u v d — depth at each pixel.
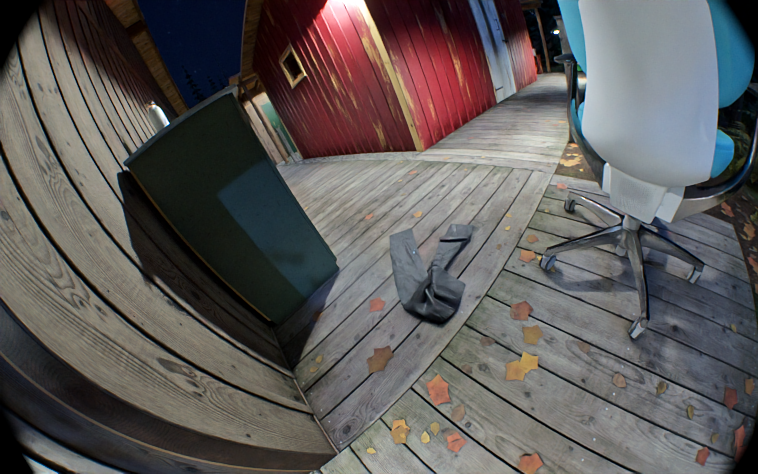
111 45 0.470
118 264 0.279
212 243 0.744
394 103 1.902
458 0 1.715
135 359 0.199
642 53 0.130
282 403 0.522
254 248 0.869
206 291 0.644
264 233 0.881
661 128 0.172
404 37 1.527
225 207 0.745
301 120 3.532
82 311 0.136
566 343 0.493
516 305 0.663
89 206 0.230
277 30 2.076
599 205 0.617
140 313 0.271
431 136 2.093
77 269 0.153
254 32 2.321
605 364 0.384
